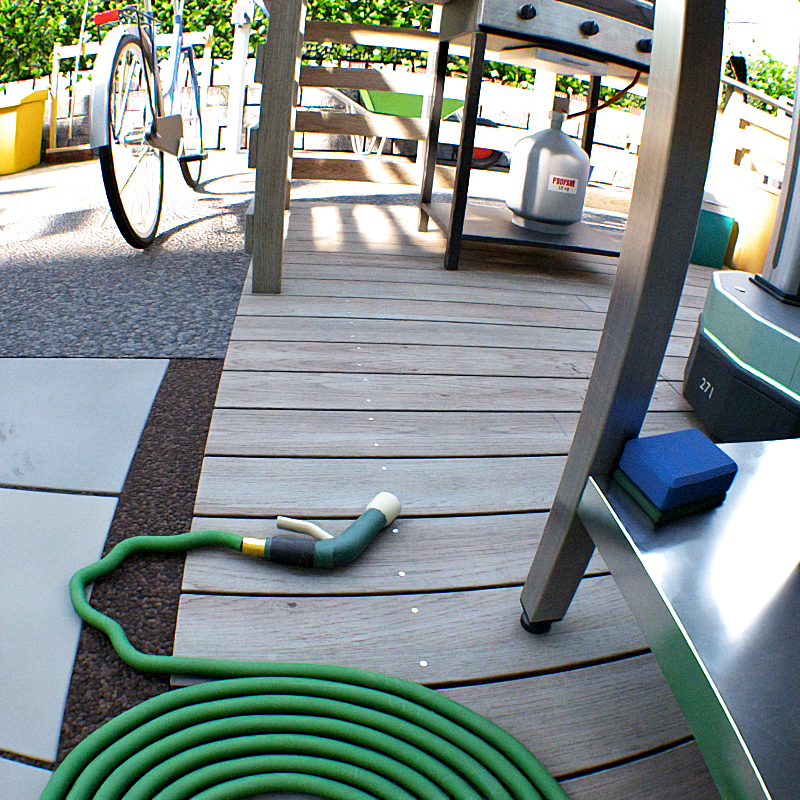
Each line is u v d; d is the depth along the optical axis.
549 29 1.298
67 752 0.370
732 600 0.334
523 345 1.238
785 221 0.894
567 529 0.489
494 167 4.353
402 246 1.841
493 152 3.997
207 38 3.472
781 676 0.268
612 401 0.427
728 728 0.245
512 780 0.396
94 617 0.497
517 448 0.886
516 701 0.491
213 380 0.987
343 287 1.442
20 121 3.122
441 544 0.687
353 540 0.634
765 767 0.210
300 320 1.236
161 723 0.408
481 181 2.412
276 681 0.472
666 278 0.381
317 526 0.658
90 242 1.691
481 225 1.749
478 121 3.851
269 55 1.088
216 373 1.010
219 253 1.632
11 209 2.187
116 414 0.855
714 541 0.390
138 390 0.926
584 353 1.238
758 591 0.340
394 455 0.842
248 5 3.138
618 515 0.415
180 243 1.707
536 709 0.482
